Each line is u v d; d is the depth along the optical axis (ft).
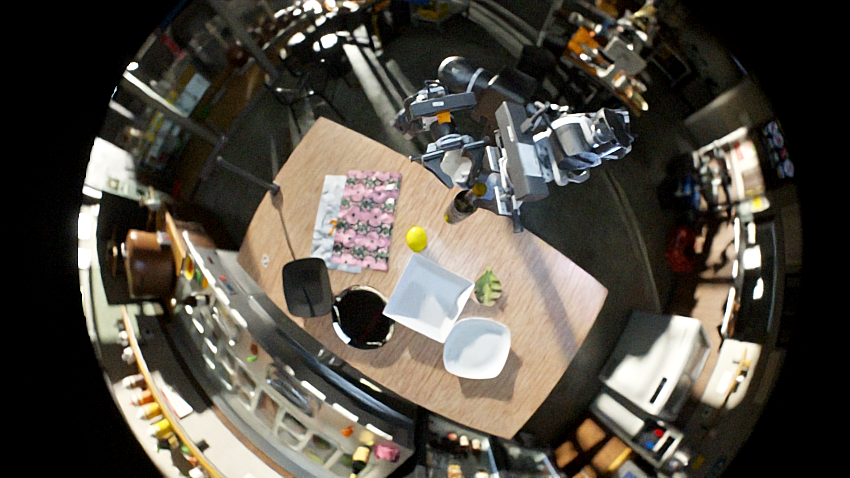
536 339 2.687
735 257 2.240
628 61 2.437
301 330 3.464
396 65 5.827
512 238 2.795
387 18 6.172
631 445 2.479
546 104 1.419
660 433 2.041
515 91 1.339
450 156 3.910
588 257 5.376
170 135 3.778
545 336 2.691
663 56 6.801
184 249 2.630
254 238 2.727
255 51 3.847
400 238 2.769
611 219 5.492
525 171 0.673
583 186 5.553
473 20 6.209
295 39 4.417
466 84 1.506
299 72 5.824
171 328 2.069
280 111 5.639
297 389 2.271
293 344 3.045
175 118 2.473
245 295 3.060
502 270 2.758
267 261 2.702
